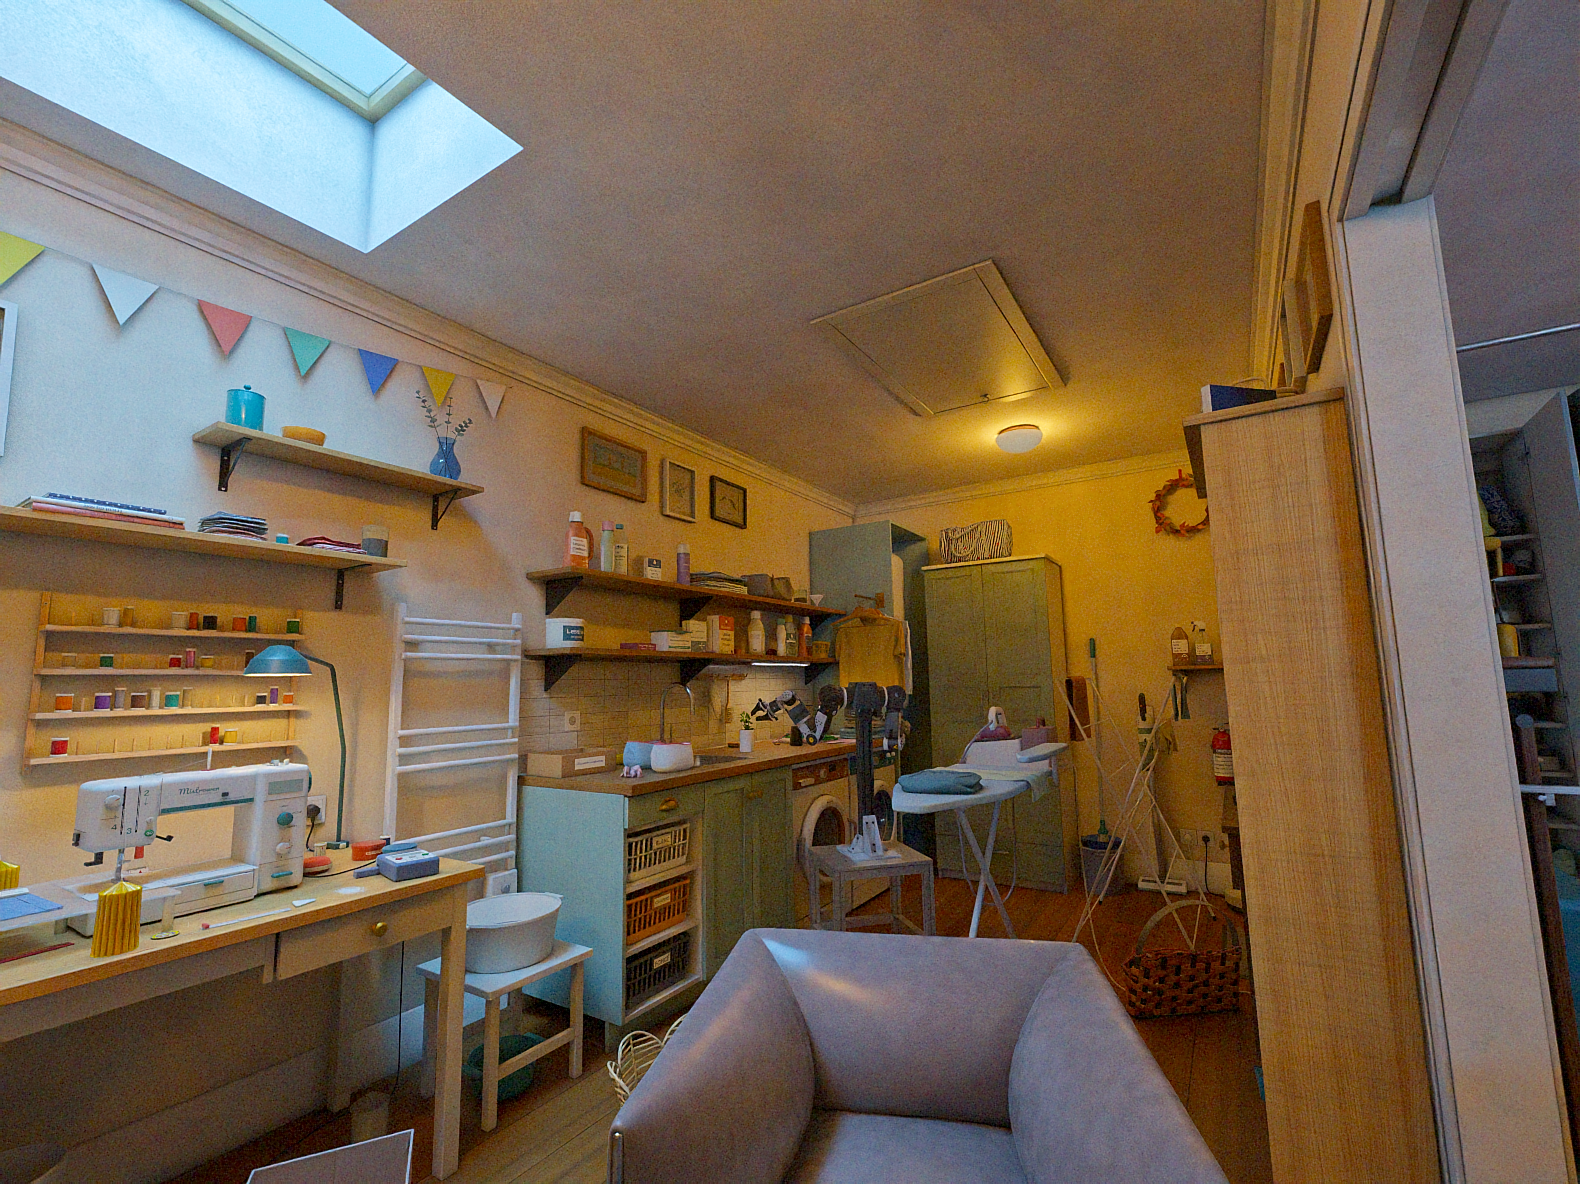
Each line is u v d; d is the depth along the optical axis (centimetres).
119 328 186.8
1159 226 214.9
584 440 319.4
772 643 439.5
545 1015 265.8
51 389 174.8
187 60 184.6
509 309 254.4
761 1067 107.9
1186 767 413.0
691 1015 109.4
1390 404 127.1
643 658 336.2
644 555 349.0
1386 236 129.8
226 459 204.2
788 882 323.1
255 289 214.5
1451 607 120.1
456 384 269.3
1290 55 151.7
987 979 130.0
